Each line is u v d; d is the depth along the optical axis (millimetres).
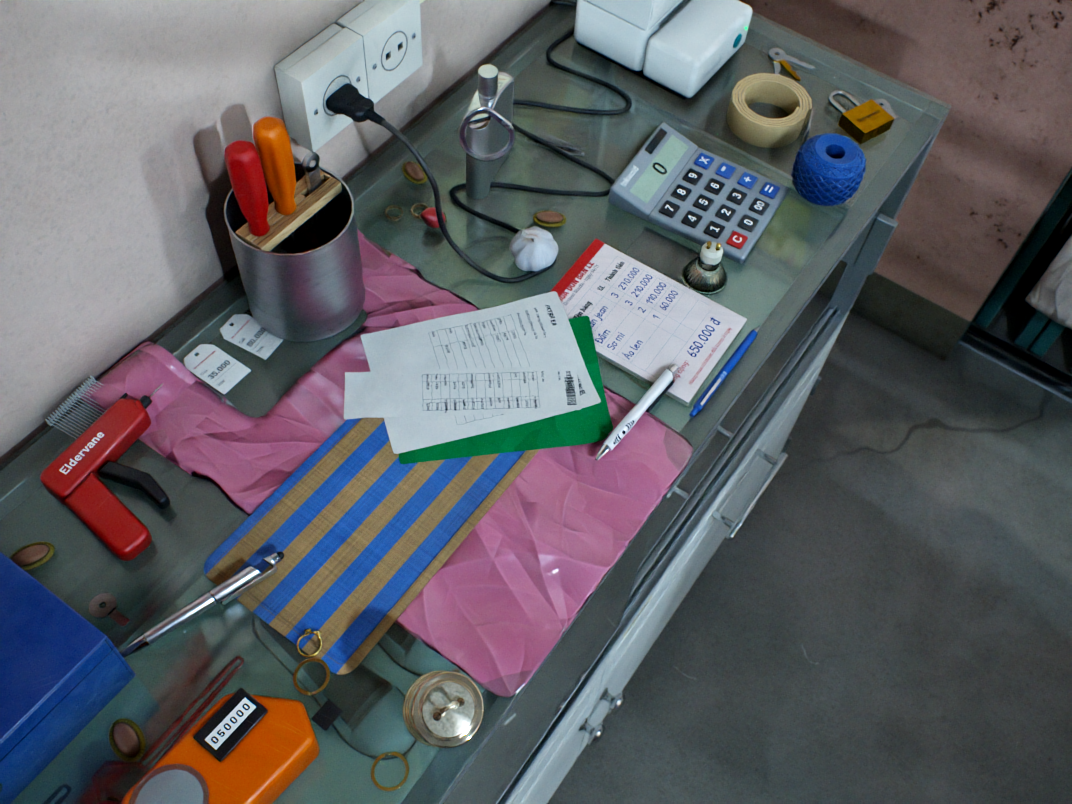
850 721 1860
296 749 799
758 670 1898
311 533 941
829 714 1864
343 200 1027
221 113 971
